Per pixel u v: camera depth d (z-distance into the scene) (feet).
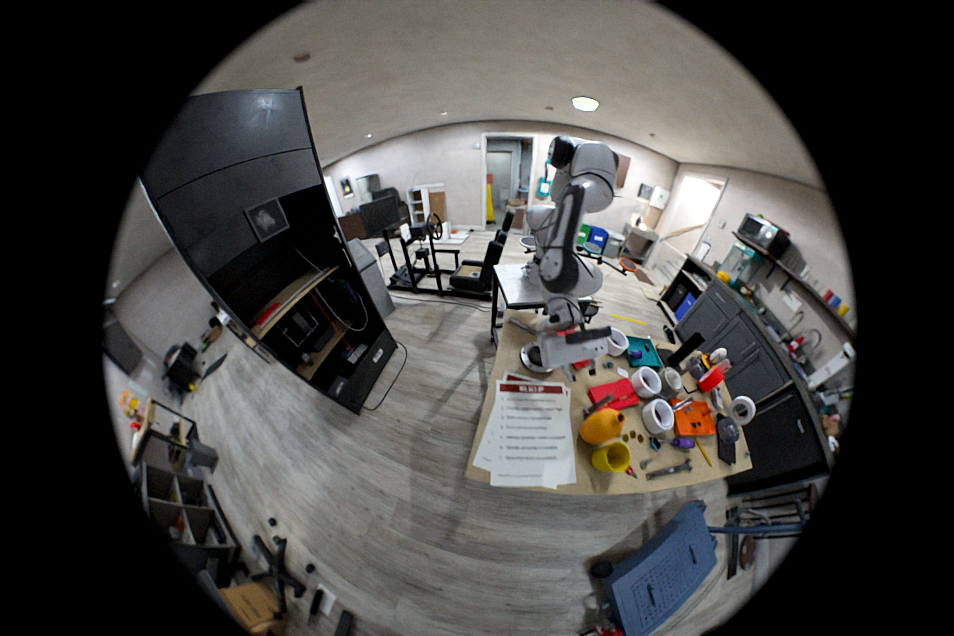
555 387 1.572
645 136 3.610
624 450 0.960
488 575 1.558
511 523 2.229
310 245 2.526
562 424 1.336
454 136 7.238
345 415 3.519
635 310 6.135
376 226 5.183
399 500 2.450
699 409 1.176
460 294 6.370
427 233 5.601
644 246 9.029
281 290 2.422
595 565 1.401
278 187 1.019
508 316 2.231
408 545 1.876
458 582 1.455
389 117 4.405
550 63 1.449
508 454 1.203
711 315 3.336
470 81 2.593
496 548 1.917
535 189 8.967
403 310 6.072
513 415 1.415
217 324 5.998
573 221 0.940
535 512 2.335
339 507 2.127
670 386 1.296
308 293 3.347
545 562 1.652
